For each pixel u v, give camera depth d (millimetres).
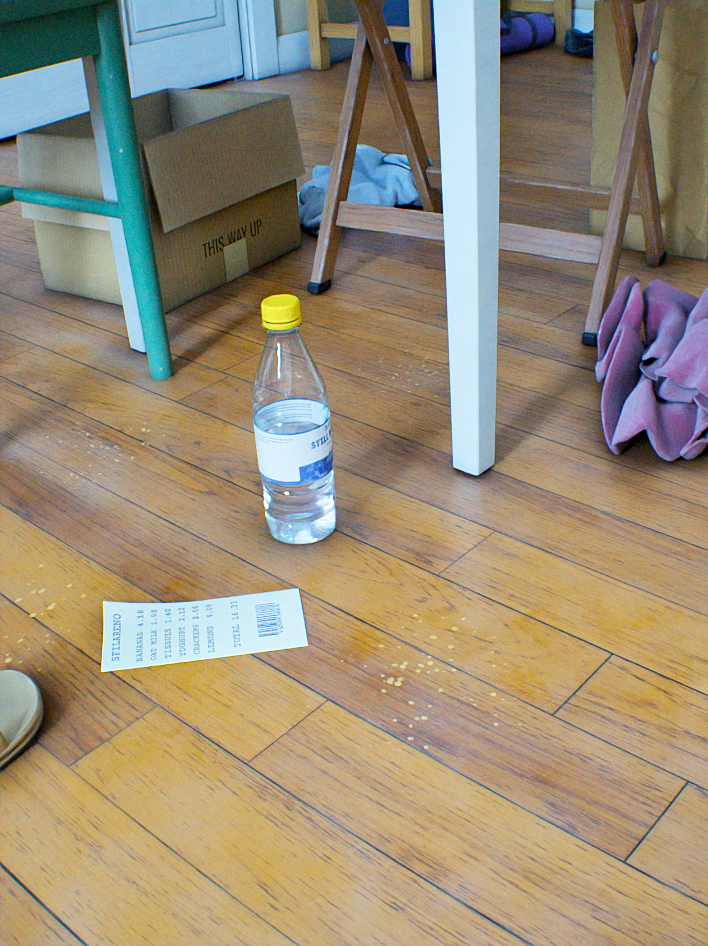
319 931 595
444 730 735
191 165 1386
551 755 707
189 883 629
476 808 671
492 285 939
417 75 2840
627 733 720
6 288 1574
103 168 1213
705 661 778
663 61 1418
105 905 616
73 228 1461
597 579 874
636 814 657
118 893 624
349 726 743
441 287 1463
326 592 880
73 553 948
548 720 737
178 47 2801
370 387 1205
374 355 1280
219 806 684
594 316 1264
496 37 833
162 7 2722
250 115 1464
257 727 747
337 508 991
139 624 852
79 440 1135
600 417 1116
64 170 1403
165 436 1131
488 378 981
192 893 623
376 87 2782
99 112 1173
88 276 1486
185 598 883
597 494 987
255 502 1007
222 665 807
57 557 944
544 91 2642
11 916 608
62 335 1395
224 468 1066
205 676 797
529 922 592
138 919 606
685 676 765
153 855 649
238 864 641
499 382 1199
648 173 1369
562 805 668
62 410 1200
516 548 919
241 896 620
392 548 930
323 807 679
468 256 912
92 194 1386
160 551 945
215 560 928
